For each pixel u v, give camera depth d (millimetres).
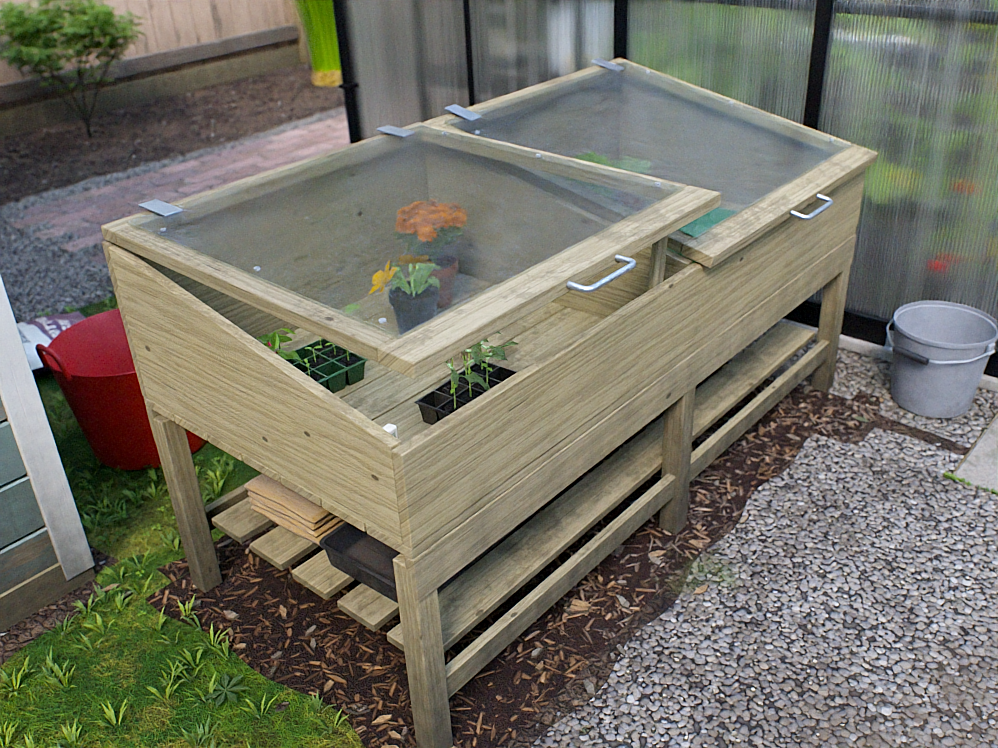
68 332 2382
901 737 1562
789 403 2469
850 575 1900
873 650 1727
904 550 1957
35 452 1810
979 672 1672
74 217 3983
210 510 1935
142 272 1541
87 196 4219
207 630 1848
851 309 2672
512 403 1416
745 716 1613
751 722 1602
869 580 1885
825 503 2102
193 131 5110
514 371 1676
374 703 1675
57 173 4551
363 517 1387
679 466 1943
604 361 1583
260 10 6200
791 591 1868
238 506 1909
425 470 1304
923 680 1662
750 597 1859
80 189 4314
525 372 1431
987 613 1793
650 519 2083
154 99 5802
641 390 1717
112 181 4397
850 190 2203
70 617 1897
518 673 1719
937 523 2026
